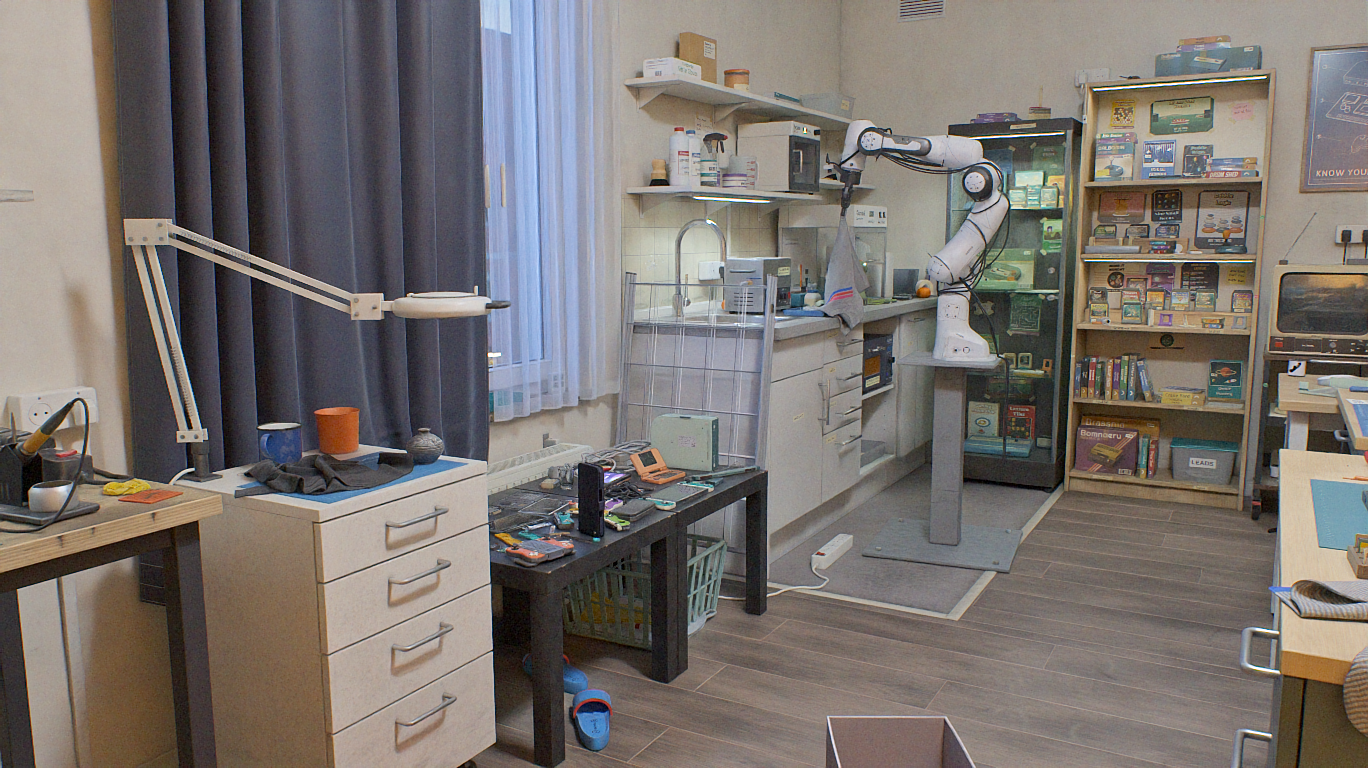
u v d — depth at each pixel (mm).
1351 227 4204
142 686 2152
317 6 2278
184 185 2047
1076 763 2258
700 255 4095
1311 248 4319
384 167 2480
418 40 2512
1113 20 4585
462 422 2862
